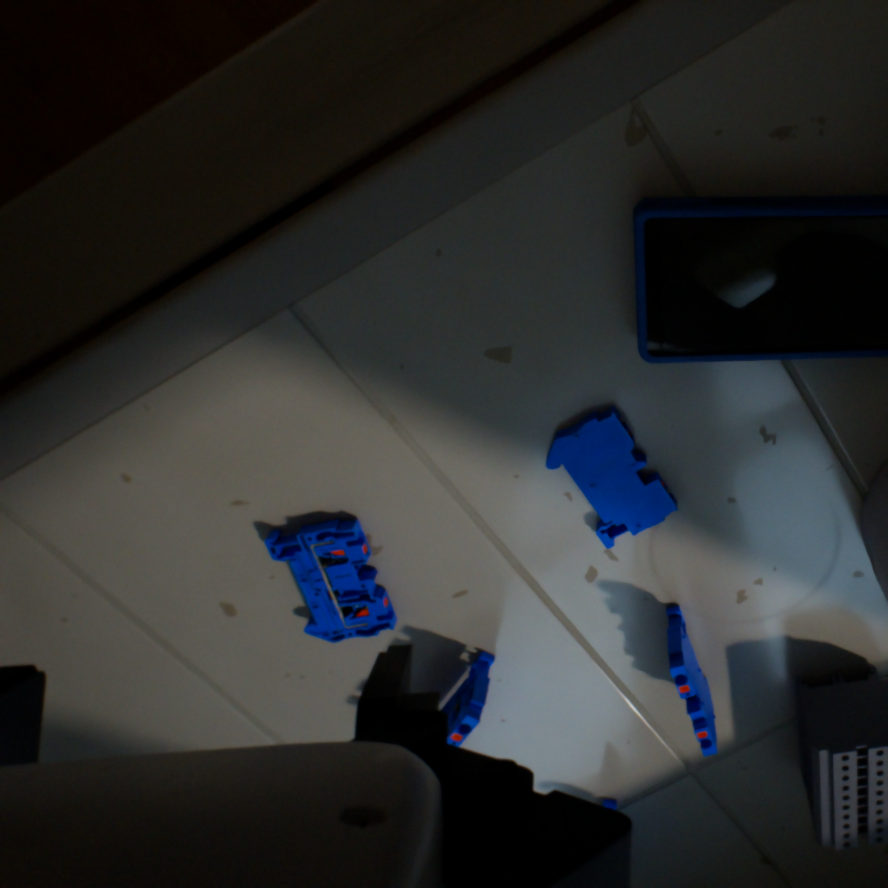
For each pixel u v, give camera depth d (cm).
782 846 43.6
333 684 36.0
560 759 39.3
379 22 43.6
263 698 35.9
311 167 46.1
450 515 33.3
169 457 31.0
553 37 45.0
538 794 14.2
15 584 32.4
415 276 29.3
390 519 33.1
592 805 13.6
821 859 44.4
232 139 45.1
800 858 44.2
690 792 41.2
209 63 100.3
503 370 31.1
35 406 29.7
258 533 32.7
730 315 29.7
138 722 35.7
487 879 11.3
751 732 40.0
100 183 45.2
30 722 16.5
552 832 12.7
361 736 14.2
